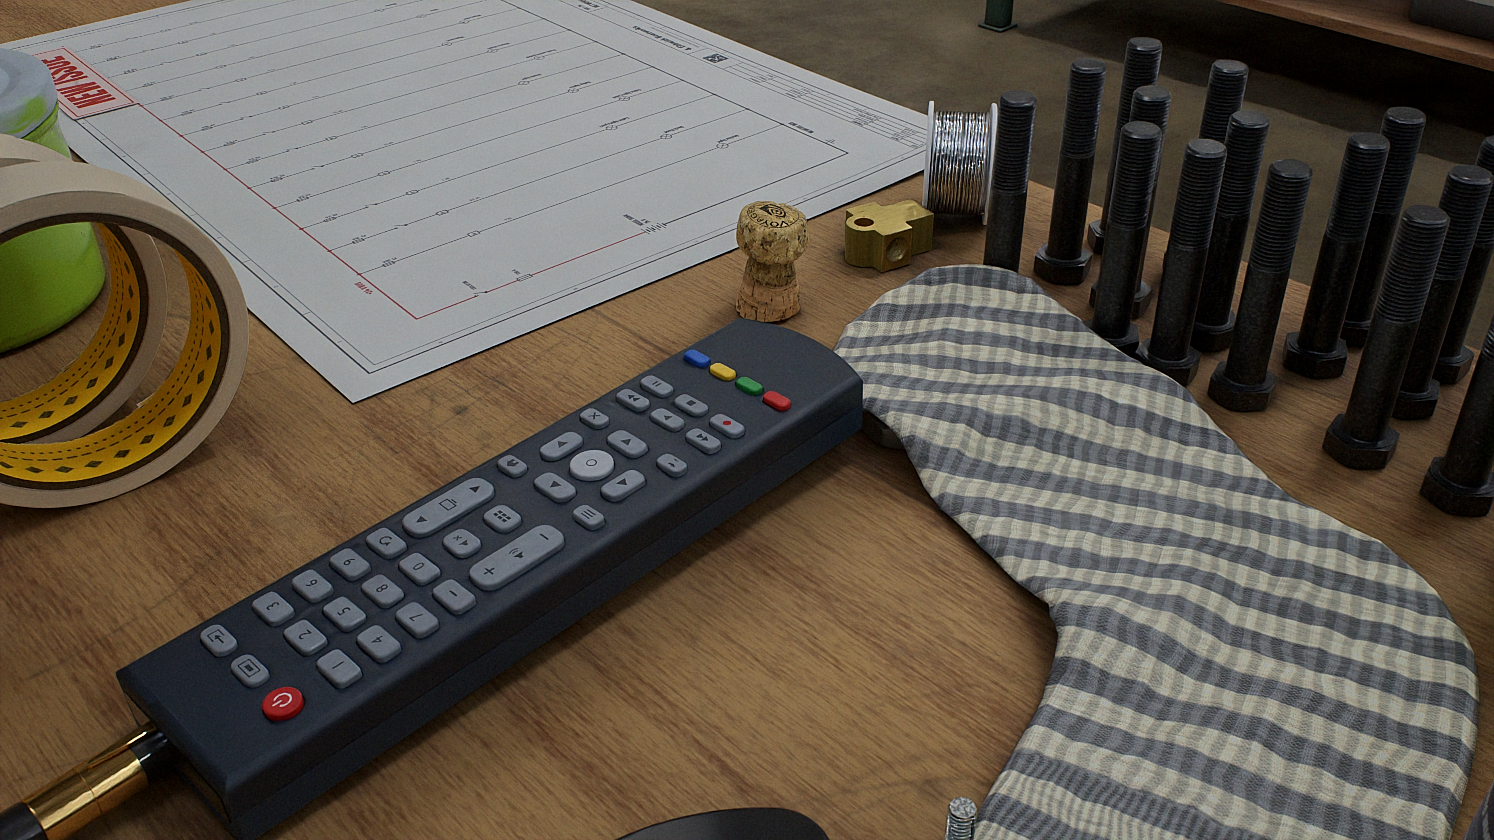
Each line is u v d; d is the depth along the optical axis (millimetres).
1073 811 298
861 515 392
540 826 305
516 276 507
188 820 308
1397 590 356
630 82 660
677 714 332
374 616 325
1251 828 295
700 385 396
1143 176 420
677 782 315
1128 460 402
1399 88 2748
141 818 308
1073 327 450
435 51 698
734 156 590
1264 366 427
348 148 600
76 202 360
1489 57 2331
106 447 409
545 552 339
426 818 307
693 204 553
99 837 304
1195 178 407
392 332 476
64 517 396
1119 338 452
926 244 518
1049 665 343
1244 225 438
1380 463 405
